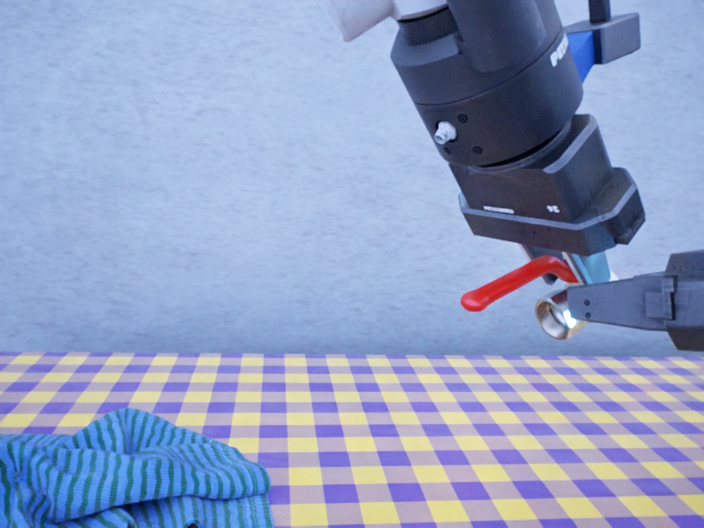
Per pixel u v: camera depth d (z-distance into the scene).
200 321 1.016
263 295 1.020
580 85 0.330
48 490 0.476
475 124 0.317
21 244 0.957
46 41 0.902
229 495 0.522
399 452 0.632
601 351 1.116
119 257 0.979
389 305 1.050
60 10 0.896
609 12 0.375
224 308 1.017
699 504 0.565
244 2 0.924
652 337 1.122
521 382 0.842
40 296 0.977
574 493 0.573
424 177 1.011
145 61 0.924
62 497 0.471
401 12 0.284
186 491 0.501
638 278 0.349
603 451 0.657
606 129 1.031
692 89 1.034
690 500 0.571
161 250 0.985
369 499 0.545
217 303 1.013
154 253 0.984
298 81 0.956
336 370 0.851
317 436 0.657
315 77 0.958
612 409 0.768
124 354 0.869
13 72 0.906
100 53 0.914
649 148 1.047
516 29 0.262
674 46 1.016
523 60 0.296
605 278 0.411
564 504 0.554
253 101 0.954
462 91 0.306
